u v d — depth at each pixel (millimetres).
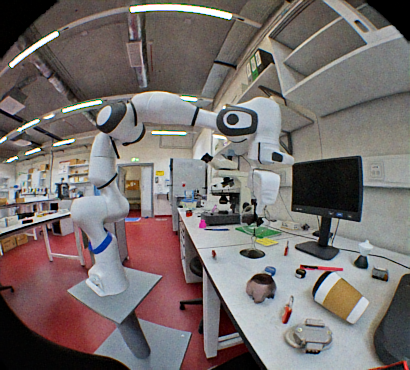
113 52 1249
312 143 743
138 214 6291
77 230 1347
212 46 1587
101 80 1915
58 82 1080
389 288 133
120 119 337
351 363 51
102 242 423
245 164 1645
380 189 359
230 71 1786
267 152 331
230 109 307
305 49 341
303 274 288
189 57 1876
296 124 767
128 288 502
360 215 288
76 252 1737
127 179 7243
